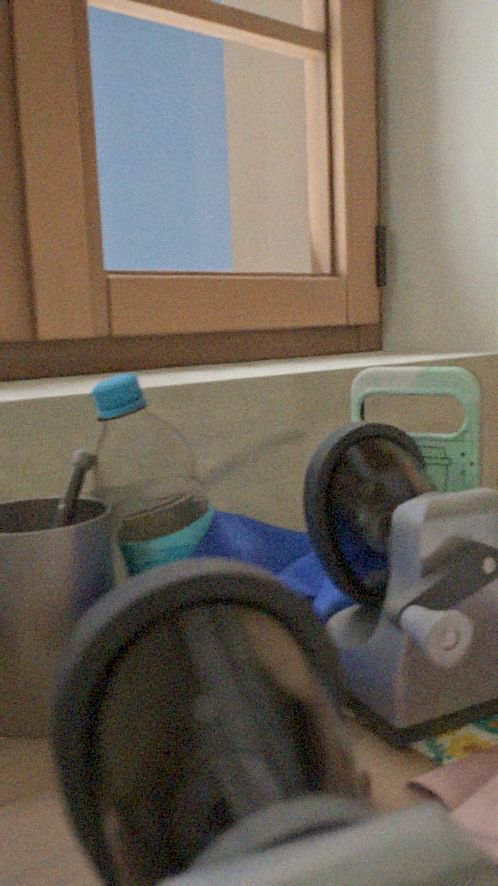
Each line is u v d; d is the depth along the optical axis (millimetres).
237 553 410
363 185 848
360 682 346
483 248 803
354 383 450
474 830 230
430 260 858
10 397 468
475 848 115
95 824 168
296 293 799
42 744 344
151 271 708
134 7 680
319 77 829
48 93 596
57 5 593
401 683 319
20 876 243
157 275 713
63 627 345
